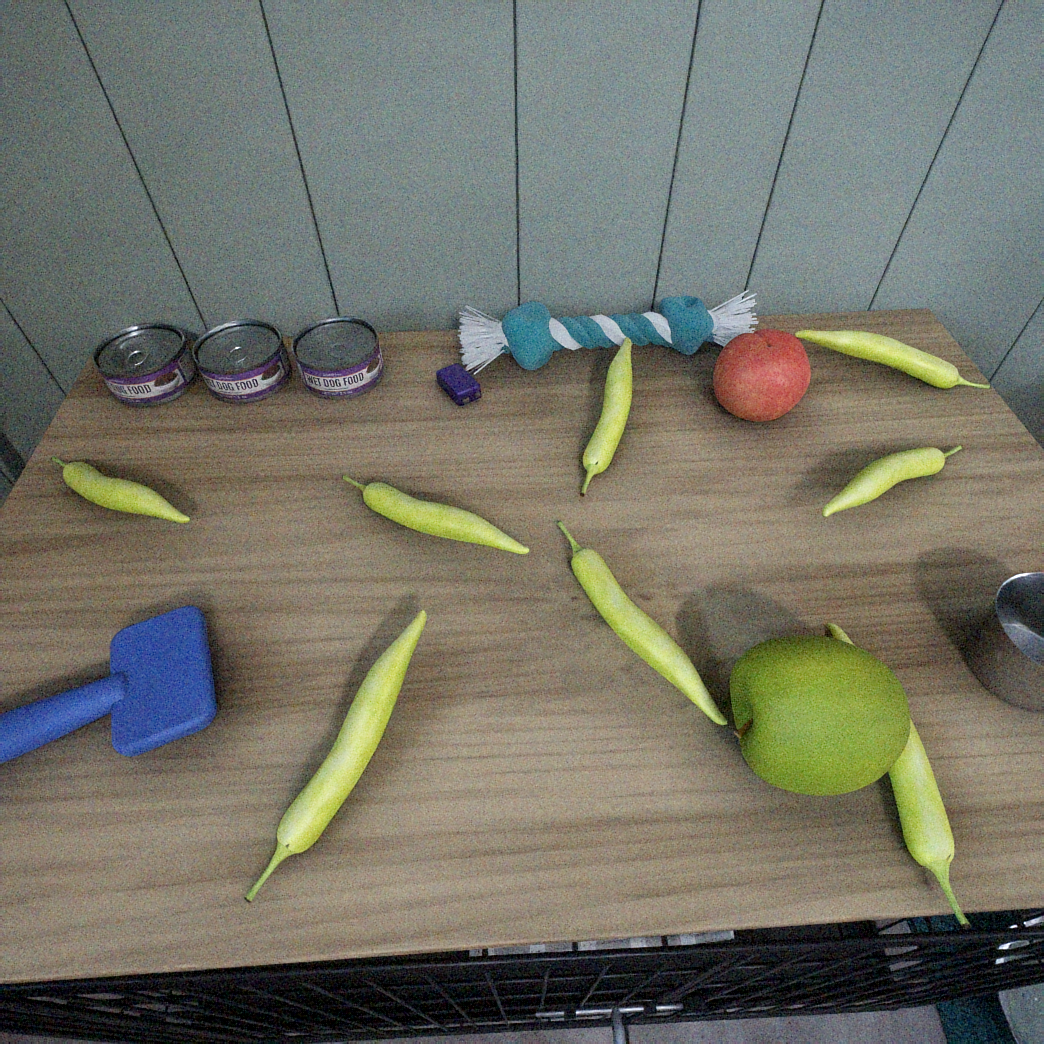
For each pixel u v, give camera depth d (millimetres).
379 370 668
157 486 584
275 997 455
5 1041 855
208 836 399
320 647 481
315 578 520
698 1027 858
